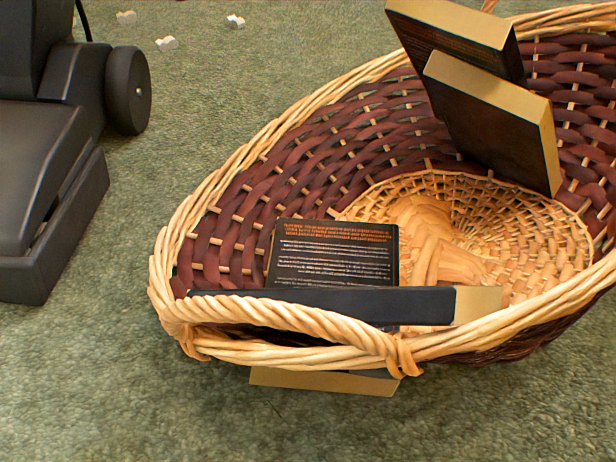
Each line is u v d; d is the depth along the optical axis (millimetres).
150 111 792
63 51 655
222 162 741
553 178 617
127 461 484
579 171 635
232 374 538
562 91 657
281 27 972
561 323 448
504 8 1010
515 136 562
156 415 512
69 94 647
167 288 540
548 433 497
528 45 675
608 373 535
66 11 671
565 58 655
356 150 754
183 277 571
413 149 704
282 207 654
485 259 600
